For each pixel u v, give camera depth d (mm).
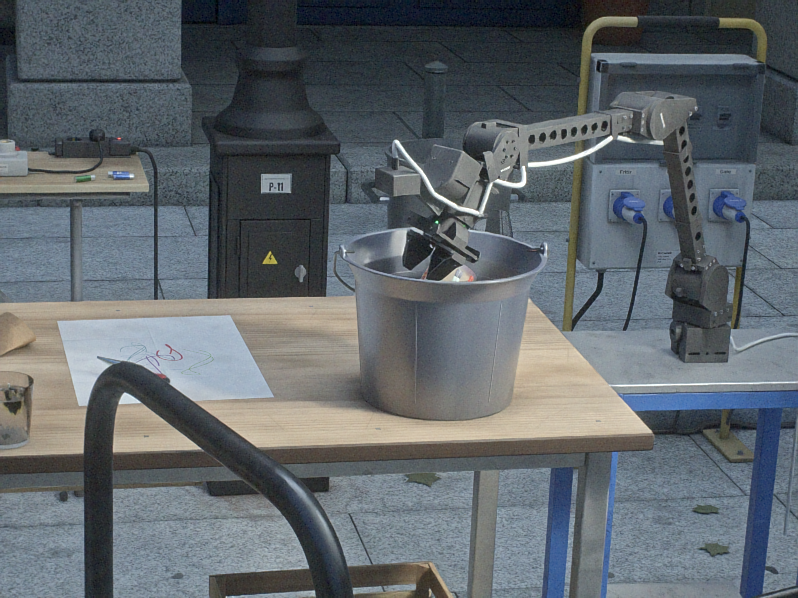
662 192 4874
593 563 2932
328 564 1470
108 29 7254
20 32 7192
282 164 4519
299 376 3023
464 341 2810
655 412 5283
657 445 5180
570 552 4483
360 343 2907
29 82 7258
